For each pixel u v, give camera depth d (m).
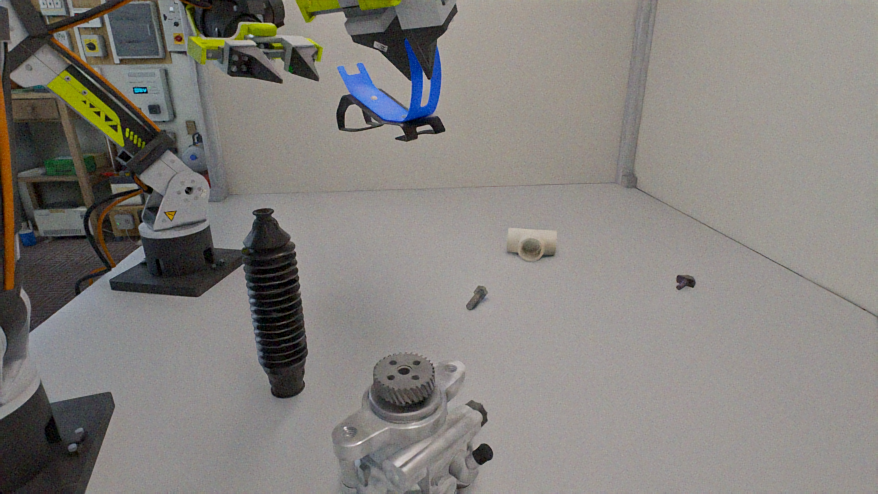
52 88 0.566
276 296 0.433
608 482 0.380
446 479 0.323
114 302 0.670
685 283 0.687
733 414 0.450
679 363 0.524
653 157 1.117
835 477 0.382
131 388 0.495
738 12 0.830
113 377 0.513
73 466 0.381
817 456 0.402
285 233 0.433
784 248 0.752
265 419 0.451
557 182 1.240
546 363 0.527
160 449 0.418
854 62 0.628
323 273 0.751
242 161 1.159
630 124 1.170
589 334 0.580
